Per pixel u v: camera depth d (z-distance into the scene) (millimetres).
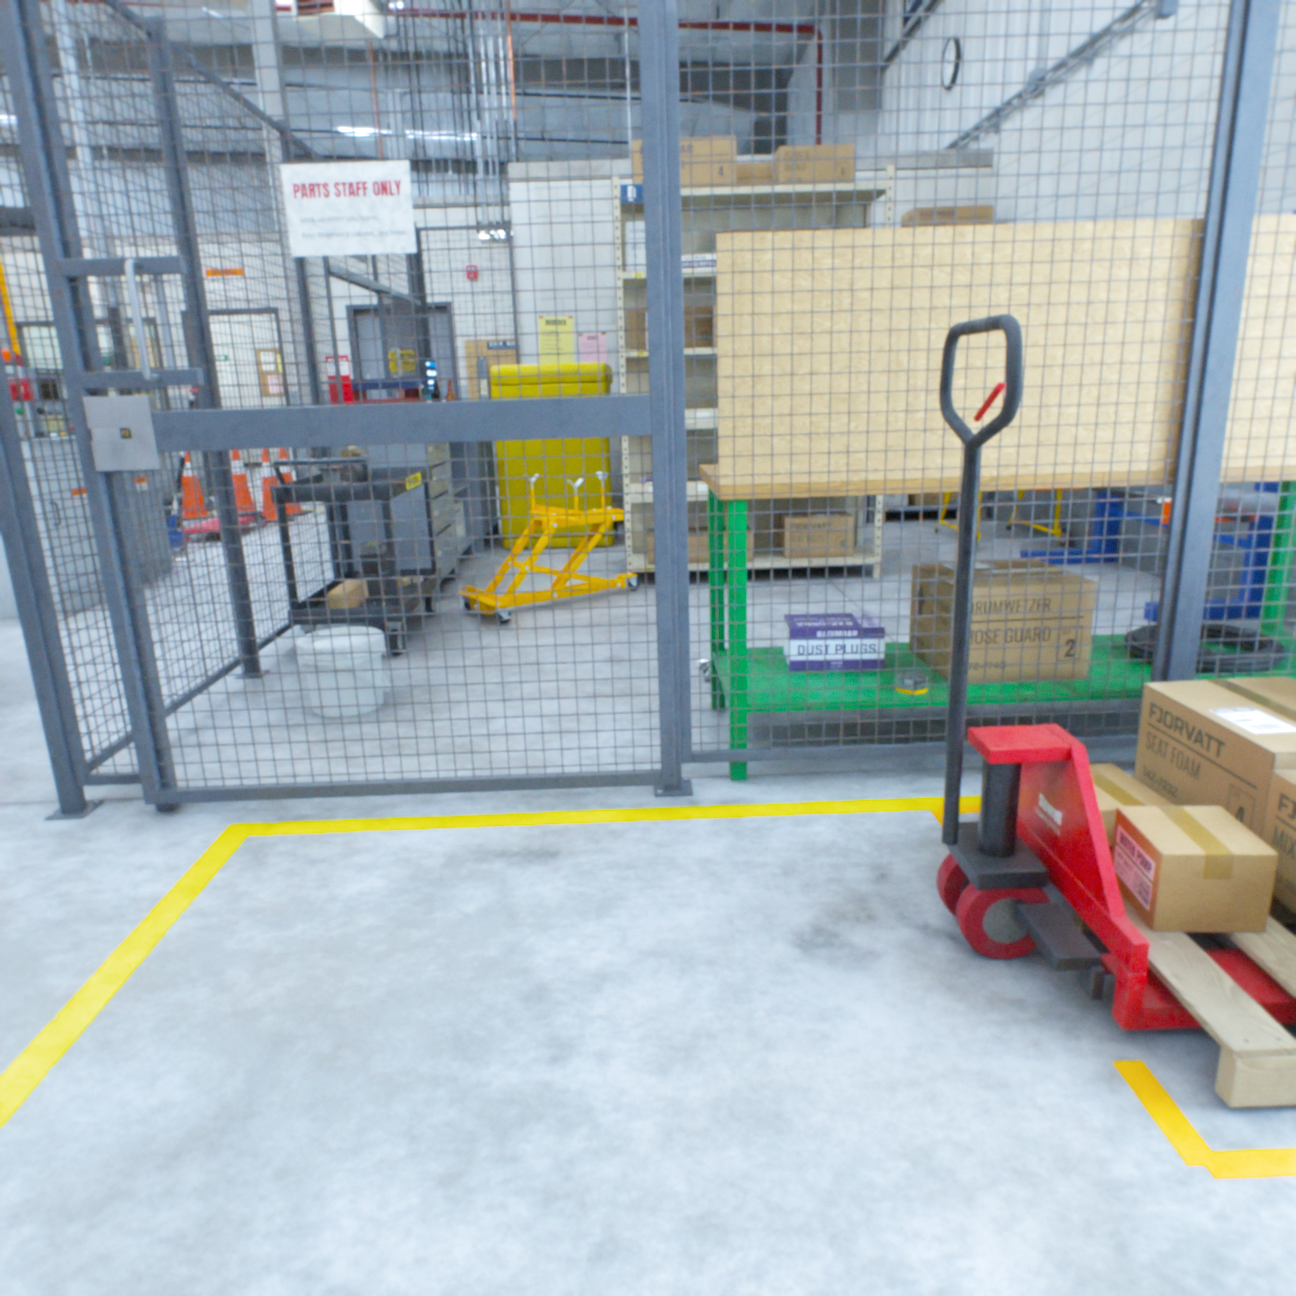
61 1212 1354
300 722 3381
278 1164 1426
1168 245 2367
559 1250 1267
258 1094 1572
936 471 2507
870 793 2639
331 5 9156
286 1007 1795
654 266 2277
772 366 2407
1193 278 2365
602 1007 1763
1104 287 2391
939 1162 1389
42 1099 1577
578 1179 1380
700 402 5682
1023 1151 1403
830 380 2419
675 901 2118
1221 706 2123
